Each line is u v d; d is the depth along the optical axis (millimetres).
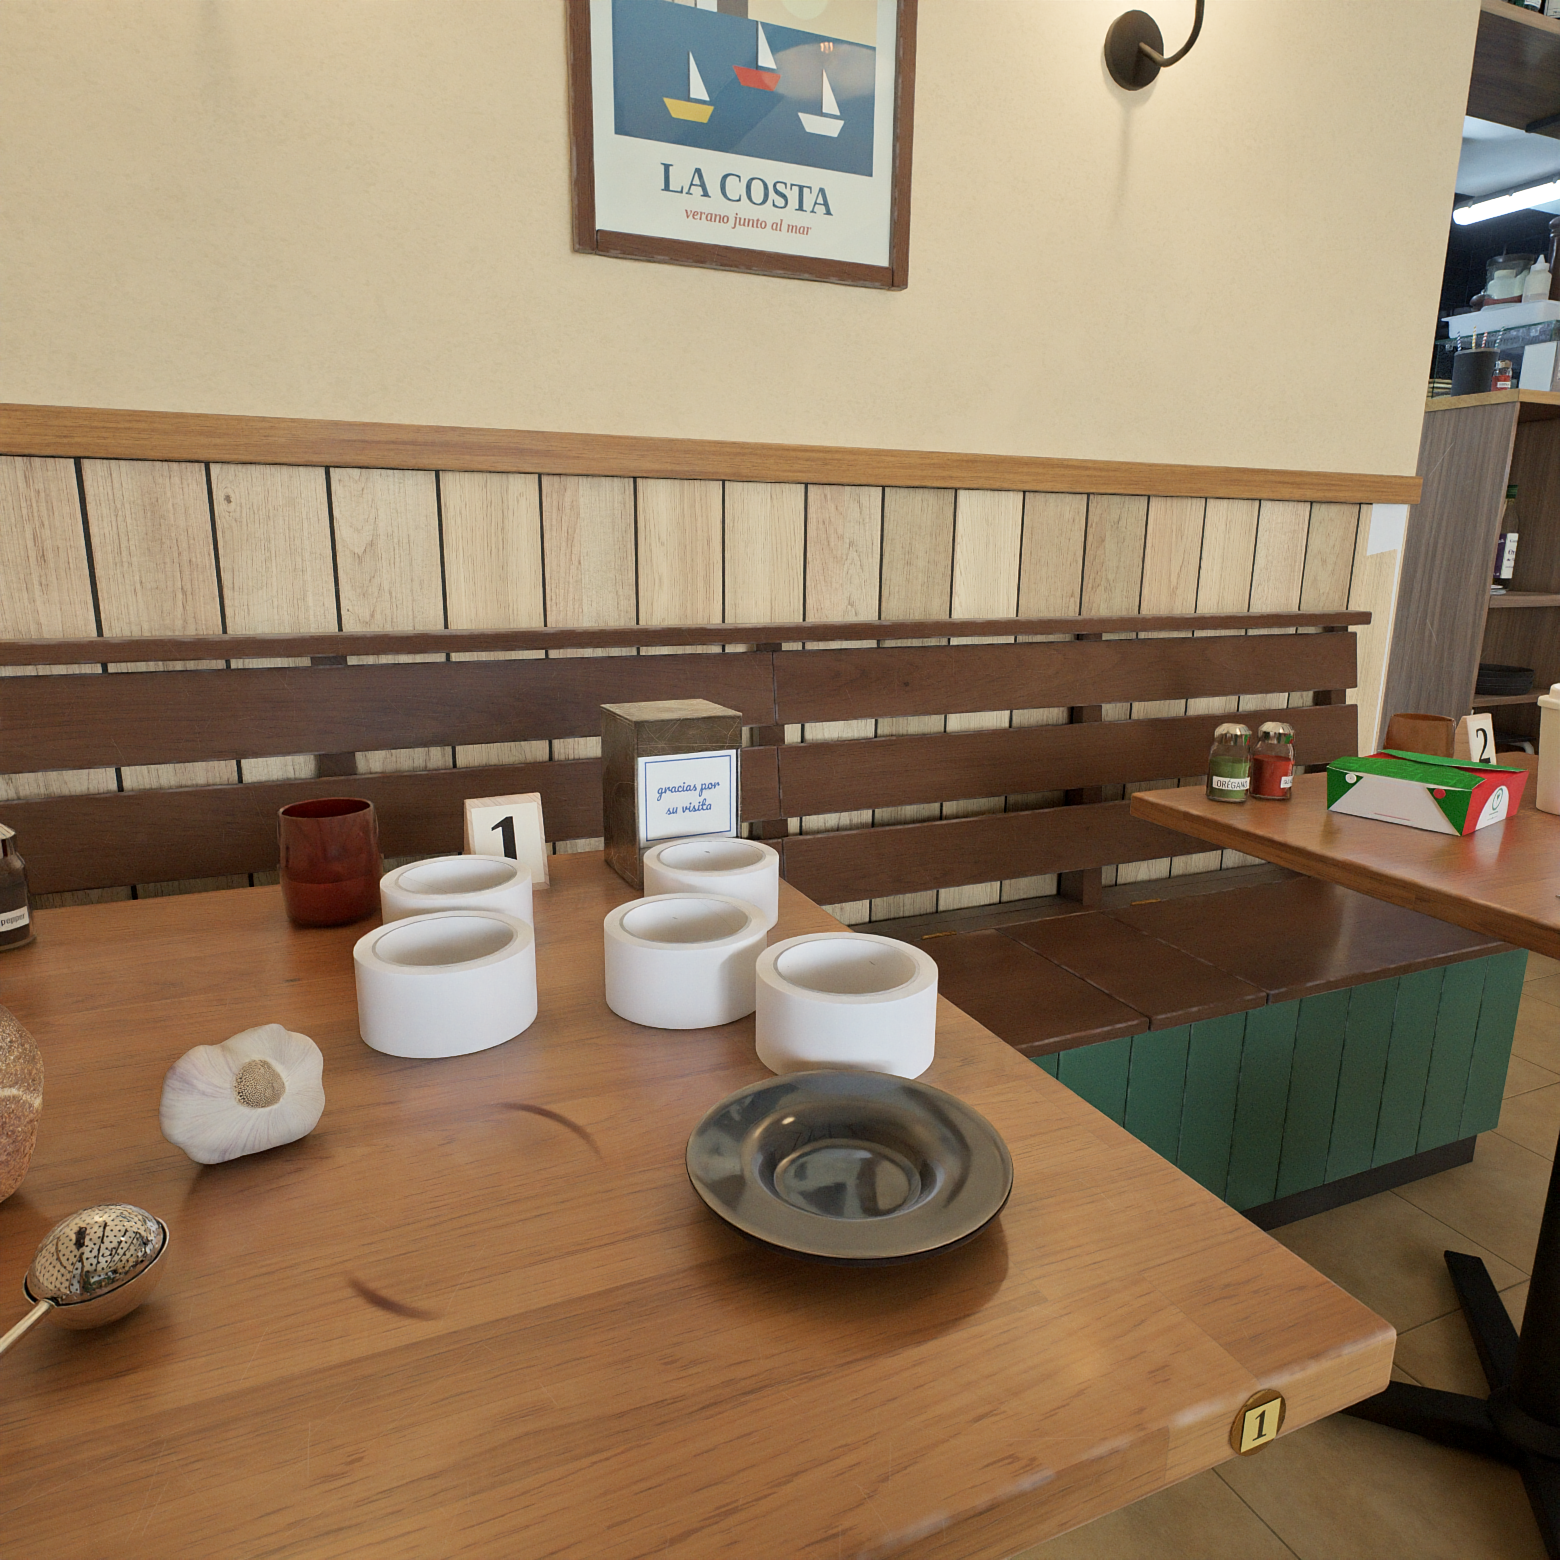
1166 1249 416
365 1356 357
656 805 836
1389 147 1729
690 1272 400
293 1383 346
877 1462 318
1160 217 1580
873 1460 319
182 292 1112
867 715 1494
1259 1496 1135
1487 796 1037
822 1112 486
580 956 705
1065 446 1596
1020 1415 336
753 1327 372
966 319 1485
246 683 1178
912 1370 354
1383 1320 379
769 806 1440
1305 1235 1569
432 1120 504
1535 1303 1133
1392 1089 1580
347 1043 580
